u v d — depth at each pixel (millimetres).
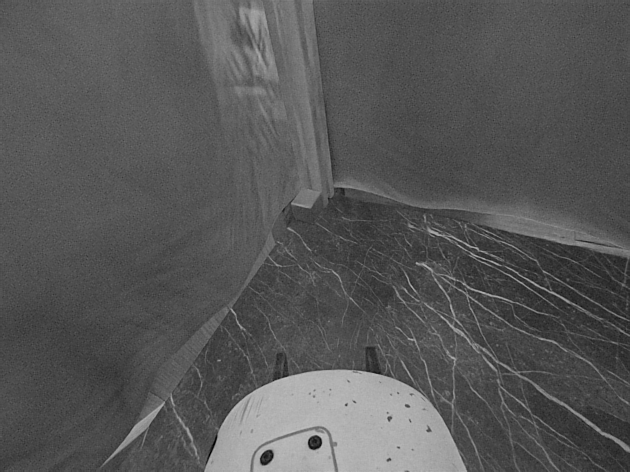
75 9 210
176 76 290
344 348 380
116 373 324
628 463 280
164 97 284
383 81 403
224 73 342
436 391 337
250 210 444
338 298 425
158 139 285
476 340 366
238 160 396
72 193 243
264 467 74
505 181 439
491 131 395
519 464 289
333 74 426
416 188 491
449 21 323
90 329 290
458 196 483
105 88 237
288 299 434
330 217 527
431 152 437
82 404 288
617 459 283
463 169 446
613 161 365
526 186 437
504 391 329
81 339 282
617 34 292
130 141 264
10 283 224
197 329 418
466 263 435
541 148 392
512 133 388
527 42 318
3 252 217
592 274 401
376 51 382
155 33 263
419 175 472
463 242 459
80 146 238
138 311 331
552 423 306
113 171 262
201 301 402
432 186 478
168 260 339
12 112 201
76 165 240
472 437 307
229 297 436
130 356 341
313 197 510
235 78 362
